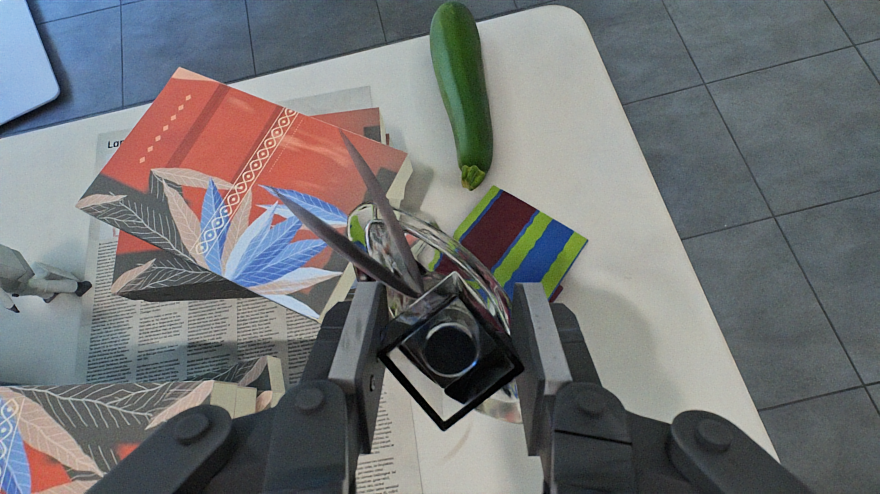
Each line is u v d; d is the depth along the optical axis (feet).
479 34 1.715
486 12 4.829
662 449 0.270
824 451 3.337
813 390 3.465
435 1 4.929
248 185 1.181
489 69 1.662
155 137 1.250
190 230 1.152
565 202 1.478
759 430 1.231
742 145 4.129
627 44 4.563
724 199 3.984
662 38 4.552
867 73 4.254
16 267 1.276
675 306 1.349
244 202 1.166
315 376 0.321
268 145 1.217
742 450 0.250
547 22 1.707
